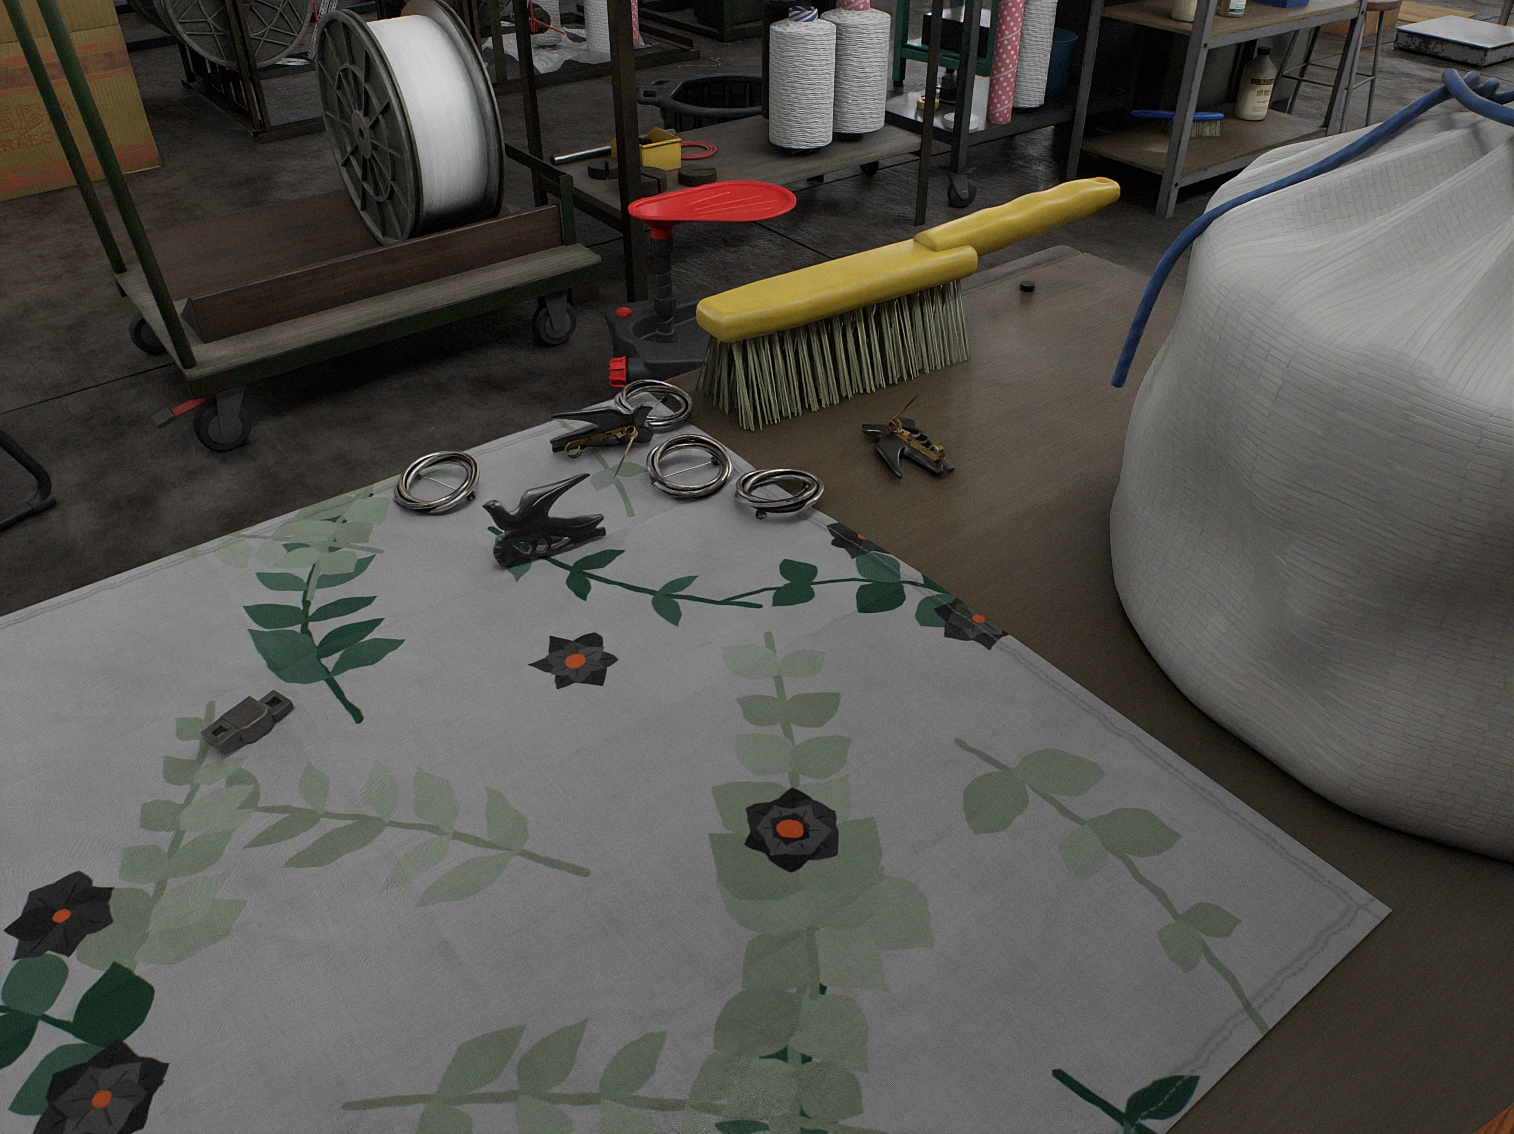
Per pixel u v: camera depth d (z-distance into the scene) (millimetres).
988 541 497
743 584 471
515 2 2474
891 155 2797
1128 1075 300
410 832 367
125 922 340
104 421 2186
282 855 360
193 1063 303
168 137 3695
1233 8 2872
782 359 574
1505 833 345
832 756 394
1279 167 401
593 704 415
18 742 401
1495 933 334
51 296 2672
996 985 322
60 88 3179
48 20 1584
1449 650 338
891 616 454
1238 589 392
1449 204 335
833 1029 312
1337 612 350
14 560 1826
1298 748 376
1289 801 378
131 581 476
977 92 3321
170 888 350
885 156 2786
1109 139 3187
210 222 2288
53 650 441
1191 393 382
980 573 478
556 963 329
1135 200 3131
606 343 2430
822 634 445
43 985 322
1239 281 353
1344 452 325
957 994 320
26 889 349
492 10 3867
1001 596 466
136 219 1787
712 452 537
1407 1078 299
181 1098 295
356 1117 292
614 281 2692
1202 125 3206
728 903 346
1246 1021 312
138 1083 299
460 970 327
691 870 356
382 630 447
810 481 515
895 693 419
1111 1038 309
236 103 3772
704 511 513
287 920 340
